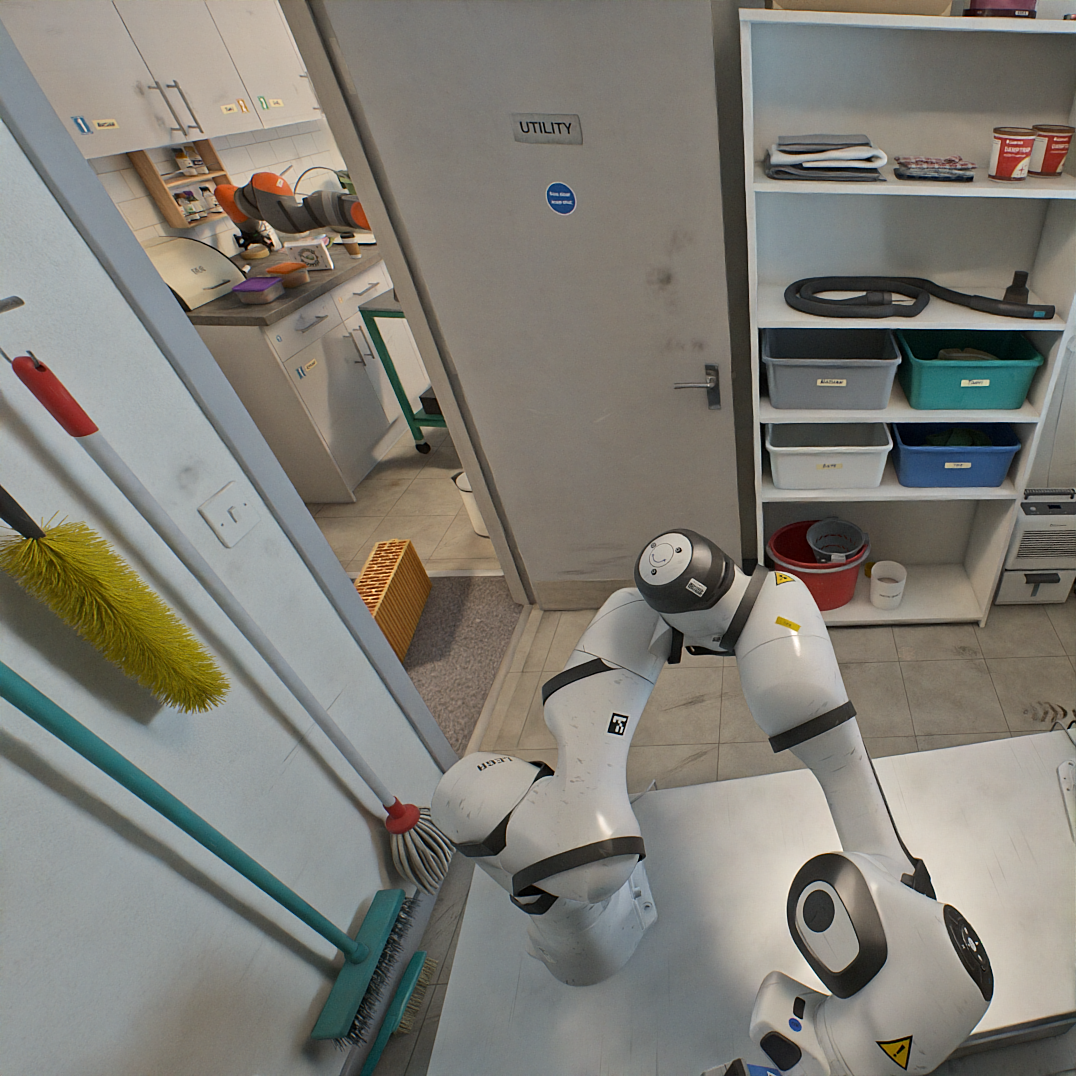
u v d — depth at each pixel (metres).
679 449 2.110
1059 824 1.086
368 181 1.596
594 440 2.068
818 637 0.690
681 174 1.595
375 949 1.333
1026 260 1.946
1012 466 2.170
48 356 0.835
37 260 0.826
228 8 2.770
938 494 2.112
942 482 2.124
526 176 1.576
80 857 0.862
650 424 2.044
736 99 1.664
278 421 2.792
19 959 0.795
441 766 1.750
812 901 0.539
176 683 0.909
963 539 2.665
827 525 2.490
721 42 1.587
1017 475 2.128
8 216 0.797
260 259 3.085
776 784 1.130
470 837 0.681
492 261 1.698
